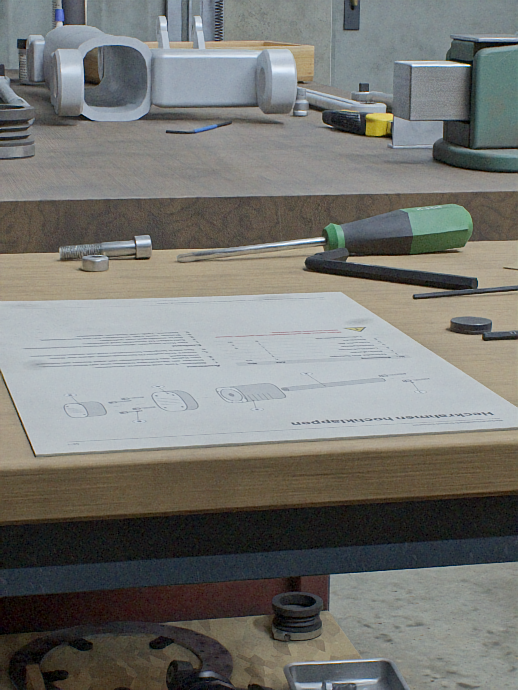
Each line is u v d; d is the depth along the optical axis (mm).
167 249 1246
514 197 1296
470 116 1427
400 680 1995
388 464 680
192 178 1342
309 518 682
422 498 687
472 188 1299
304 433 688
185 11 4105
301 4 4157
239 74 1816
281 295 972
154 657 2128
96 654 2136
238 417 711
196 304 944
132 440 675
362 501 681
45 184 1297
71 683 2049
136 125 1769
